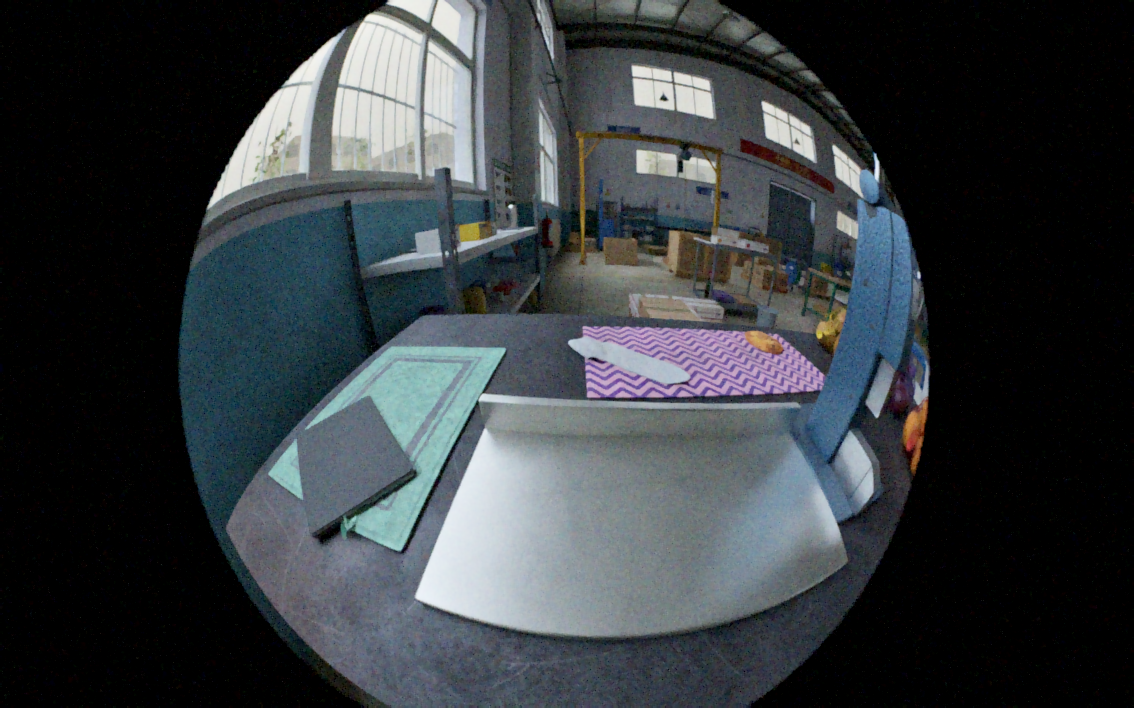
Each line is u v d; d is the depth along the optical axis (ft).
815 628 0.194
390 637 0.360
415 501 0.722
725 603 0.398
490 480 0.781
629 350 1.528
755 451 0.790
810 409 0.923
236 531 0.345
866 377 0.470
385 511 0.674
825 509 0.500
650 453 0.850
